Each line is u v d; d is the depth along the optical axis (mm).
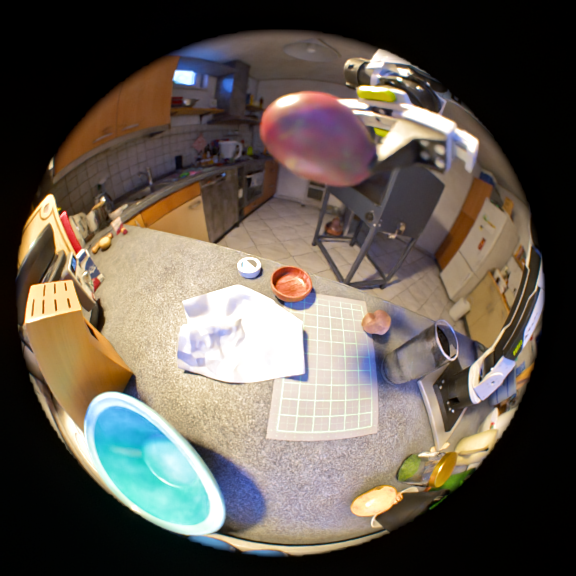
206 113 910
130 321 242
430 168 57
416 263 2110
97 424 54
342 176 87
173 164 1113
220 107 973
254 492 102
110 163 463
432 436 131
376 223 886
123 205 634
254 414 188
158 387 184
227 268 357
